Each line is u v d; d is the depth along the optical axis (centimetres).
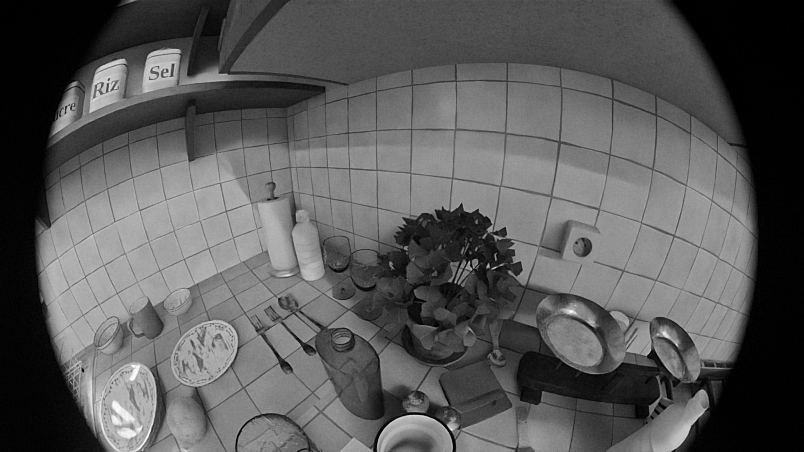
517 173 34.7
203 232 52.6
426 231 33.9
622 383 18.3
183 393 19.9
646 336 22.9
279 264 60.7
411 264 25.7
